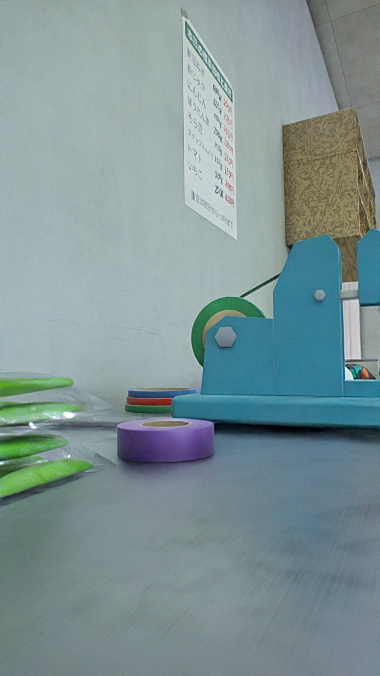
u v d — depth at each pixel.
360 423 0.342
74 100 0.614
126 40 0.737
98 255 0.647
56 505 0.185
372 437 0.346
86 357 0.614
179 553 0.136
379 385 0.361
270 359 0.400
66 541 0.147
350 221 1.531
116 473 0.240
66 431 0.400
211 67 1.061
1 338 0.489
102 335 0.648
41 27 0.563
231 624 0.098
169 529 0.156
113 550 0.139
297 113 1.910
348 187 1.540
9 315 0.500
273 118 1.553
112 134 0.691
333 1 2.216
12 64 0.519
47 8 0.574
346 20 2.340
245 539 0.146
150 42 0.808
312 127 1.609
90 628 0.098
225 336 0.417
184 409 0.406
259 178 1.375
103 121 0.672
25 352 0.518
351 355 3.794
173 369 0.835
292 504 0.182
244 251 1.222
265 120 1.462
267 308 1.395
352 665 0.084
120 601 0.109
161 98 0.836
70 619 0.101
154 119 0.810
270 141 1.506
